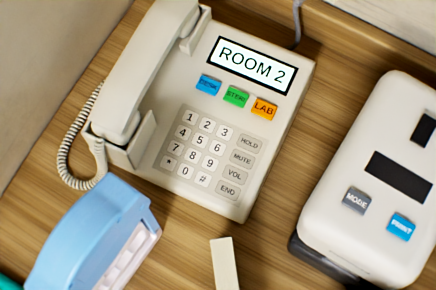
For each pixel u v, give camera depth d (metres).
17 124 0.617
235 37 0.658
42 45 0.591
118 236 0.482
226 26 0.662
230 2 0.731
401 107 0.547
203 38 0.659
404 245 0.504
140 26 0.600
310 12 0.665
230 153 0.632
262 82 0.645
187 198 0.639
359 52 0.684
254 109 0.633
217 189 0.625
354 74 0.700
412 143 0.536
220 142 0.635
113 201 0.465
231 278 0.544
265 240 0.633
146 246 0.613
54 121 0.675
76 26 0.637
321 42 0.708
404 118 0.544
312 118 0.681
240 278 0.620
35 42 0.576
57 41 0.615
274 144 0.632
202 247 0.630
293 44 0.693
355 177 0.524
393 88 0.554
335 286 0.618
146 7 0.727
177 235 0.634
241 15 0.725
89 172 0.656
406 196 0.519
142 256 0.610
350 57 0.704
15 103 0.594
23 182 0.650
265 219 0.641
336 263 0.580
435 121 0.535
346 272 0.579
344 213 0.513
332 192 0.520
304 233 0.539
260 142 0.633
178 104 0.646
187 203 0.646
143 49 0.588
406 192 0.519
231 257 0.551
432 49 0.639
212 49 0.655
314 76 0.698
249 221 0.640
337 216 0.512
